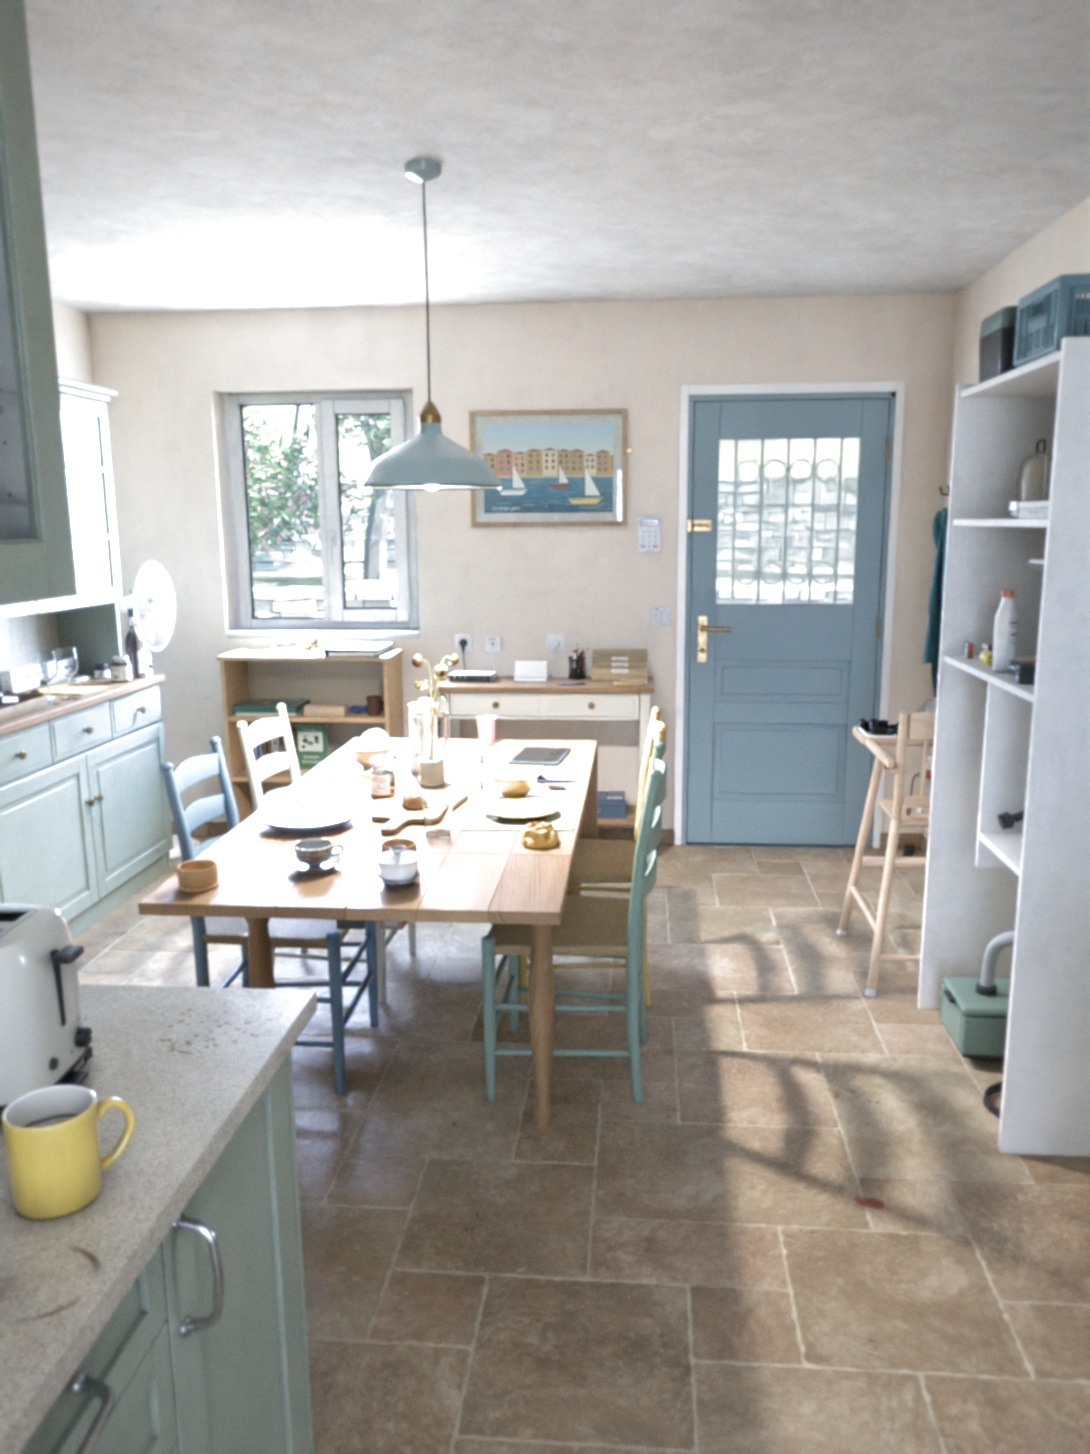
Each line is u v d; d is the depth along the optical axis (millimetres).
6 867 3686
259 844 2726
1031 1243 2378
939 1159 2692
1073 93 2524
